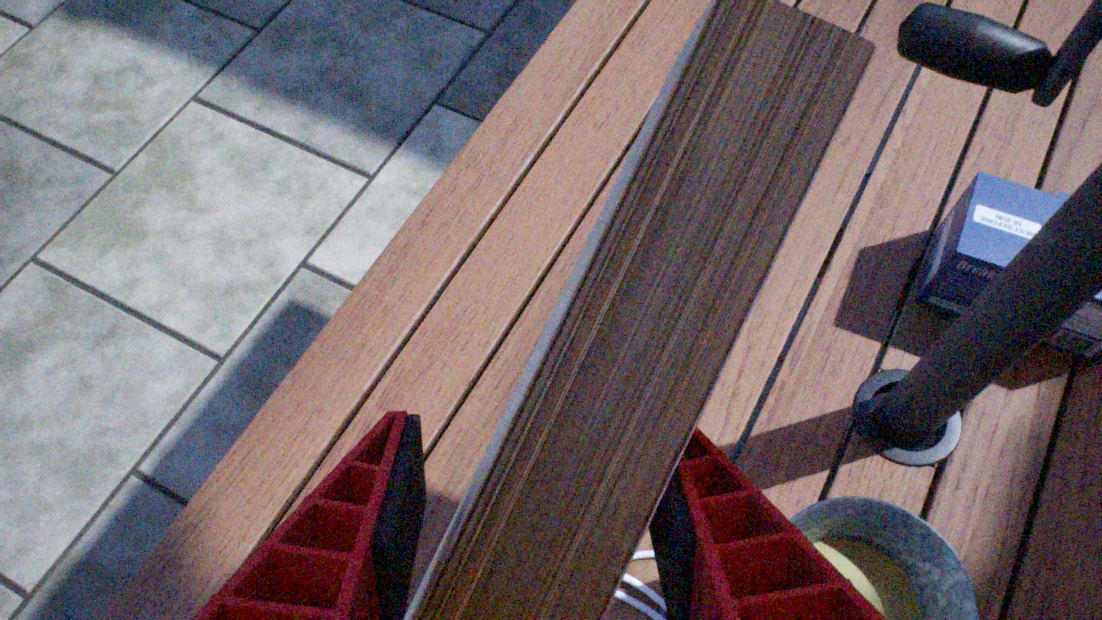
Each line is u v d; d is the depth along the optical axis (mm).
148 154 1610
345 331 593
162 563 517
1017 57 296
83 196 1564
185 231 1522
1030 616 496
